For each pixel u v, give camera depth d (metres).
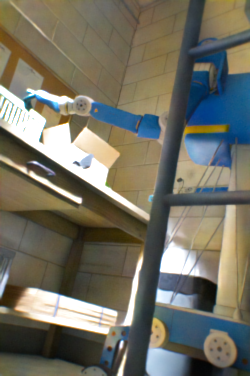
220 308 1.267
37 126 1.765
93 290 2.458
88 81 2.855
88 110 1.326
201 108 1.526
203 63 1.474
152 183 2.538
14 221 2.256
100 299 2.395
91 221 2.395
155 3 3.376
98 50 2.971
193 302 1.669
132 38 3.354
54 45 2.607
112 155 2.110
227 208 1.416
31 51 2.420
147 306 0.473
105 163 2.115
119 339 1.246
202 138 1.506
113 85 3.095
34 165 1.539
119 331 1.255
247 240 1.336
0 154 1.418
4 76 2.257
